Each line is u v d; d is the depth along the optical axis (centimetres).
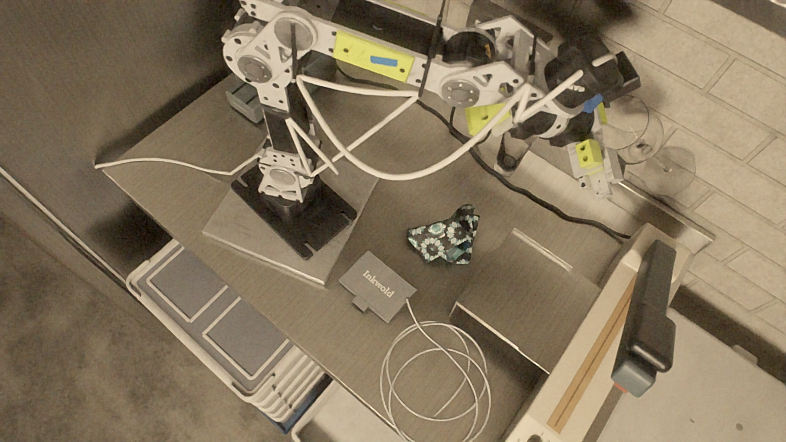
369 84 109.3
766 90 66.0
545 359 74.6
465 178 98.6
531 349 75.3
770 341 97.2
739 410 84.1
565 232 93.8
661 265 73.9
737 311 97.7
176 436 153.8
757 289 90.5
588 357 74.9
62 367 161.8
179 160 97.2
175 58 96.7
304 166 75.5
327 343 81.4
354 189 93.8
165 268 112.9
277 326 82.4
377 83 108.8
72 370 161.5
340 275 87.3
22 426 152.4
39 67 75.9
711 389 85.6
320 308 84.2
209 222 88.9
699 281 99.0
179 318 107.5
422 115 105.8
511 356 81.9
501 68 49.0
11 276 175.9
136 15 84.4
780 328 93.2
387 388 78.5
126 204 109.1
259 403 109.2
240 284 85.5
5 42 69.7
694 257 95.5
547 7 79.3
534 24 83.1
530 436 70.0
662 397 84.6
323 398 128.9
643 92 78.6
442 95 53.7
